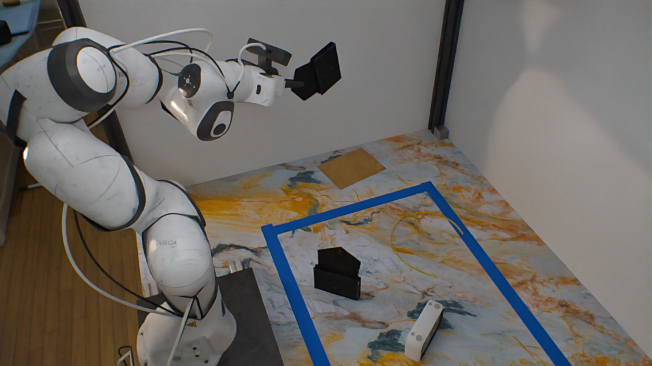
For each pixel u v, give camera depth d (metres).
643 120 0.979
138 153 1.429
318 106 1.554
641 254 1.062
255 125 1.514
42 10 3.670
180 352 1.037
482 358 1.115
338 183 1.566
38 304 2.182
